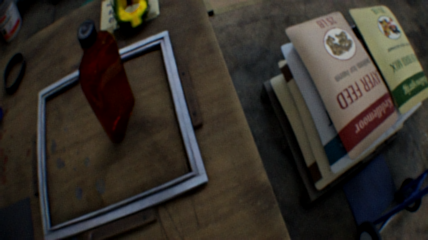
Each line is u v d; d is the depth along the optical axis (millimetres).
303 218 1298
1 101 439
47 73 497
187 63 552
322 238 1260
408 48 1164
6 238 311
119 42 557
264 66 1668
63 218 376
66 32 555
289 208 1314
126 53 538
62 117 460
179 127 490
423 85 1089
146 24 586
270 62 1687
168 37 562
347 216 1320
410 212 1353
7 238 313
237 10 1850
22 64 472
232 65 1640
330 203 1345
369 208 1341
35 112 451
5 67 483
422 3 2480
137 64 537
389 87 1103
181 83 520
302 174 1284
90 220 379
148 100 505
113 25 576
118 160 446
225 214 435
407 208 1314
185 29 591
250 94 1569
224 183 457
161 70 537
